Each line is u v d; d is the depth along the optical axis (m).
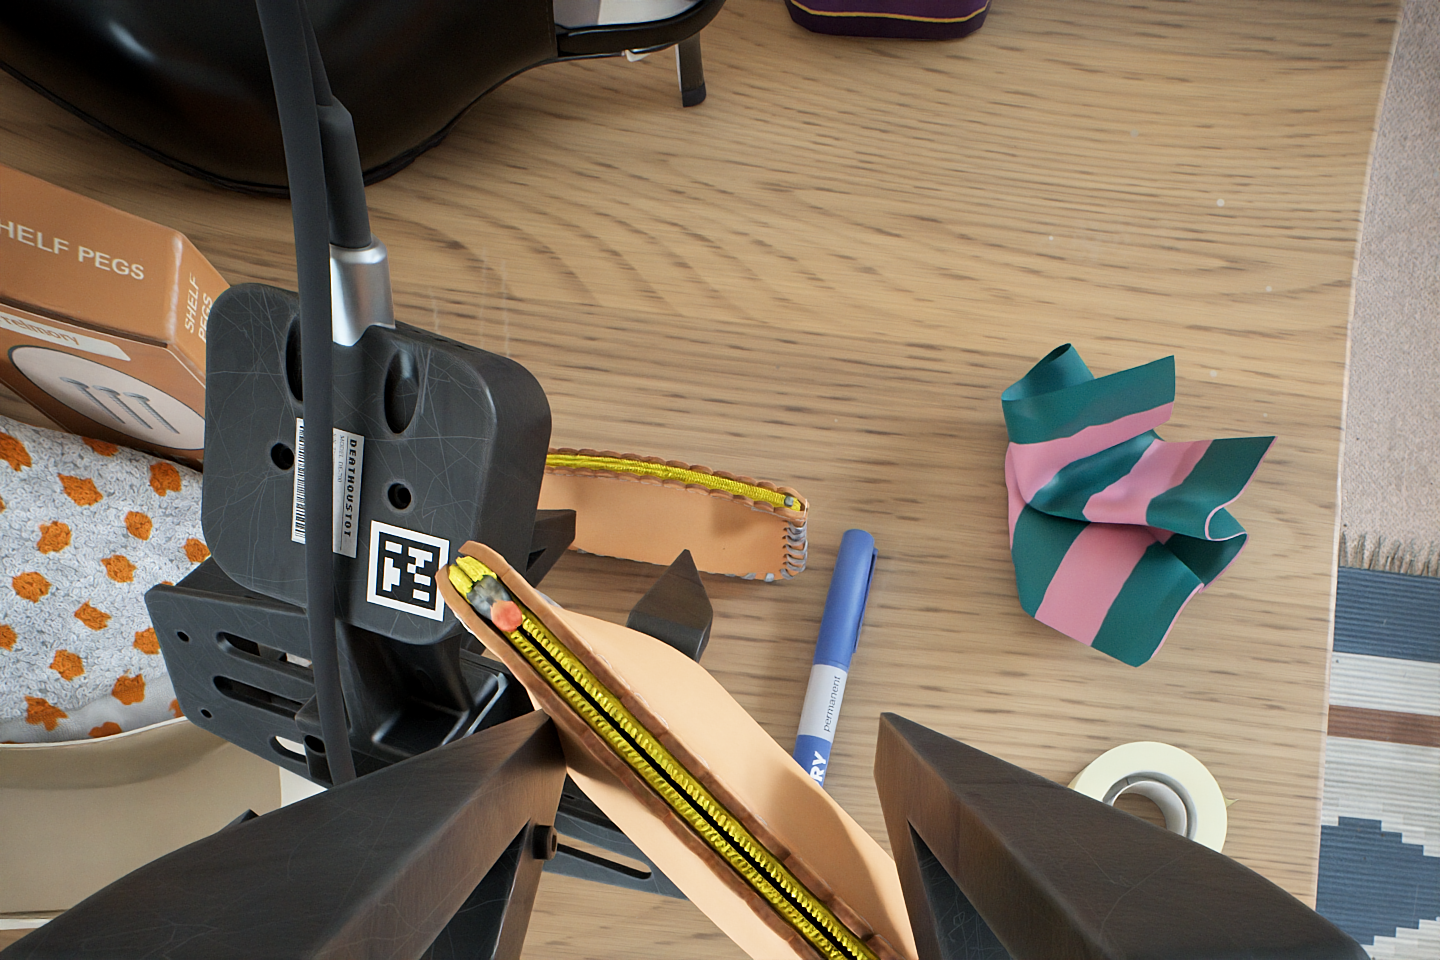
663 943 0.385
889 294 0.409
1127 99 0.420
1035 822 0.104
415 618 0.182
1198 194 0.418
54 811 0.358
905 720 0.138
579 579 0.395
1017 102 0.418
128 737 0.345
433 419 0.169
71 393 0.333
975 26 0.416
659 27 0.360
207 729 0.278
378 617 0.183
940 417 0.406
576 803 0.286
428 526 0.175
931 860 0.129
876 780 0.147
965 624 0.400
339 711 0.190
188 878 0.083
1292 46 0.424
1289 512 0.409
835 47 0.417
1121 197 0.417
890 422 0.405
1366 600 1.190
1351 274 0.418
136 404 0.331
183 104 0.372
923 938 0.129
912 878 0.132
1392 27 0.425
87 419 0.348
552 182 0.408
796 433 0.403
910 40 0.418
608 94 0.411
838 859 0.138
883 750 0.142
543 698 0.128
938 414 0.406
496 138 0.408
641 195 0.409
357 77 0.370
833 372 0.406
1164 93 0.421
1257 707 0.401
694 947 0.385
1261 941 0.080
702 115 0.412
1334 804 1.169
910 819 0.131
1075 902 0.087
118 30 0.362
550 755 0.135
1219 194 0.418
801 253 0.409
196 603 0.245
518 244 0.405
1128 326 0.412
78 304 0.295
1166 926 0.083
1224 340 0.413
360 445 0.171
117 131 0.388
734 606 0.397
